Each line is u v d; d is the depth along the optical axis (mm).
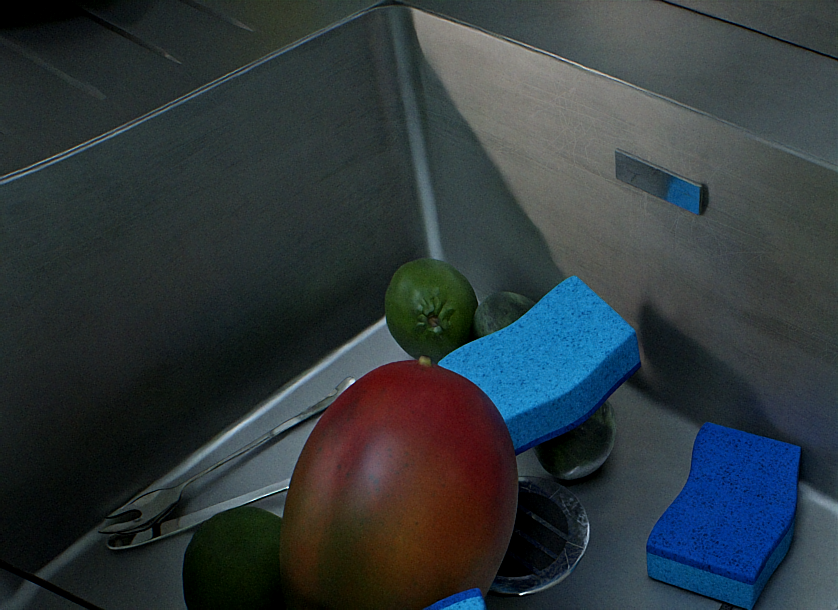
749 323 498
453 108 555
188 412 529
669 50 496
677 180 473
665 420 572
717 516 483
